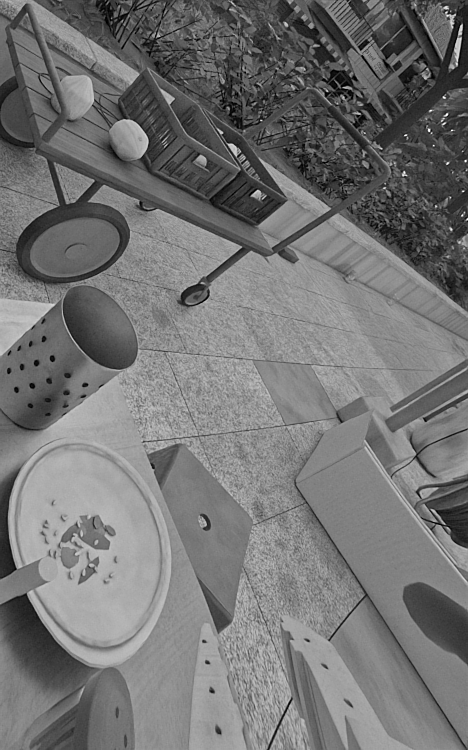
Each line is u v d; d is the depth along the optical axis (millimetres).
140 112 1635
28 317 597
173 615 448
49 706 349
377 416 2240
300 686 175
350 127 1924
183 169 1555
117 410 596
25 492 420
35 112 1246
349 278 4369
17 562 363
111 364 505
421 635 1479
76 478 479
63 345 438
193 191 1633
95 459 499
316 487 1640
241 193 1732
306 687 174
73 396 462
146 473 558
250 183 1693
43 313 620
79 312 524
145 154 1546
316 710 171
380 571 1517
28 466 434
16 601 365
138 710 386
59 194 1556
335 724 156
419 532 1458
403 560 1483
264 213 1874
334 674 170
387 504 1506
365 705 164
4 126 1849
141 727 384
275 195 1795
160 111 1569
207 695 156
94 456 500
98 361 524
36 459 446
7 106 1793
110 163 1359
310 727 173
